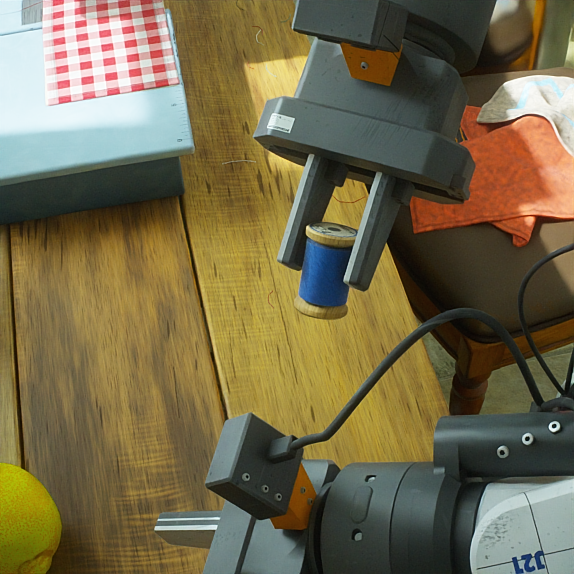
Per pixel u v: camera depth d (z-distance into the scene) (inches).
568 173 52.97
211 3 45.07
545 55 62.45
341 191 37.27
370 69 19.65
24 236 36.49
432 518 19.60
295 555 21.39
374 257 20.49
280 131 20.53
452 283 49.67
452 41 20.19
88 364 32.81
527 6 58.07
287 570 21.23
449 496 19.95
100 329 33.69
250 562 21.81
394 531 19.90
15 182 34.58
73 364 32.83
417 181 20.02
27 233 36.57
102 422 31.39
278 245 35.72
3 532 26.31
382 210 20.07
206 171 38.19
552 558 17.63
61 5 40.50
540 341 50.37
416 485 20.32
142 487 29.91
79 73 37.59
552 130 53.64
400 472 20.93
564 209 51.28
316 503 21.71
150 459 30.51
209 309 34.04
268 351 32.87
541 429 19.56
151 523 29.15
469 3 19.87
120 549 28.65
